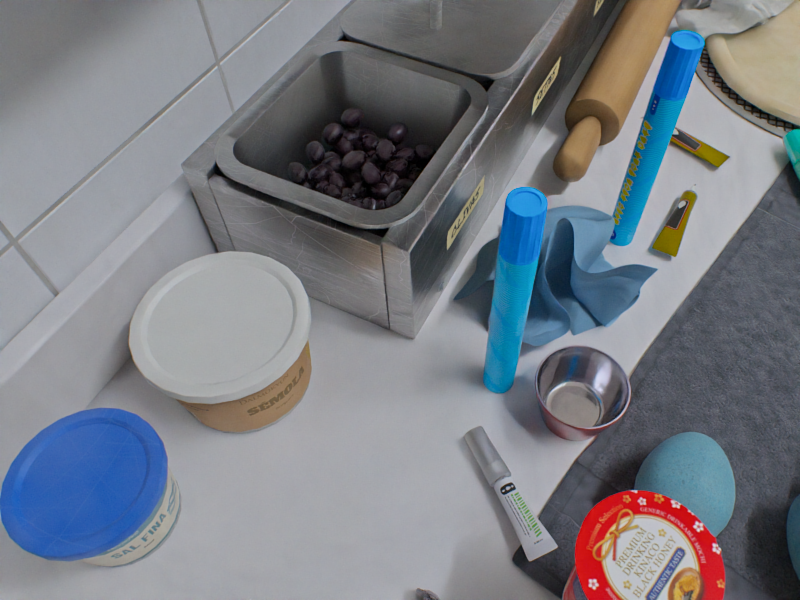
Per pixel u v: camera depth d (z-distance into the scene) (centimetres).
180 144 49.9
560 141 65.2
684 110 68.3
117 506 37.0
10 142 37.3
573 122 63.4
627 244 57.4
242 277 45.1
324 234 45.4
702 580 30.9
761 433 47.1
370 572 41.6
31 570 41.4
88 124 41.6
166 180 49.9
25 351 41.3
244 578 41.3
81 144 41.7
